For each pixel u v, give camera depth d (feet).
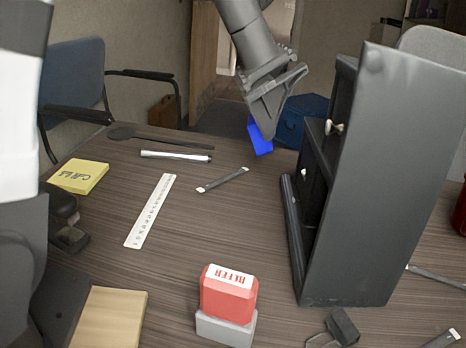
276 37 25.117
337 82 0.931
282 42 25.228
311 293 0.876
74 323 0.680
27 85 0.412
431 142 0.661
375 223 0.762
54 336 0.622
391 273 0.852
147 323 0.783
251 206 1.364
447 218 1.450
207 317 0.734
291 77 1.276
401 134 0.652
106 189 1.314
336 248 0.796
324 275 0.842
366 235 0.780
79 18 3.570
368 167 0.688
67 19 3.334
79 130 4.057
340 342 0.779
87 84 3.665
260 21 1.238
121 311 0.768
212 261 1.041
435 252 1.197
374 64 0.579
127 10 4.787
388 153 0.673
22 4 0.367
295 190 1.400
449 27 5.102
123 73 4.208
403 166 0.688
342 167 0.687
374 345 0.796
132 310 0.779
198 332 0.767
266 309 0.891
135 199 1.286
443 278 1.029
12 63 0.379
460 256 1.180
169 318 0.812
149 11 5.625
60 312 0.684
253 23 1.219
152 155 1.612
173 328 0.786
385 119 0.636
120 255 0.989
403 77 0.594
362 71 0.593
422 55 2.010
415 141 0.660
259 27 1.238
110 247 1.012
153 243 1.072
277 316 0.872
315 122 1.293
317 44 9.651
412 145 0.664
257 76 1.297
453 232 1.341
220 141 1.935
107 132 1.847
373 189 0.715
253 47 1.265
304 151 1.333
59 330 0.639
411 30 1.980
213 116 9.381
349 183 0.706
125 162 1.550
